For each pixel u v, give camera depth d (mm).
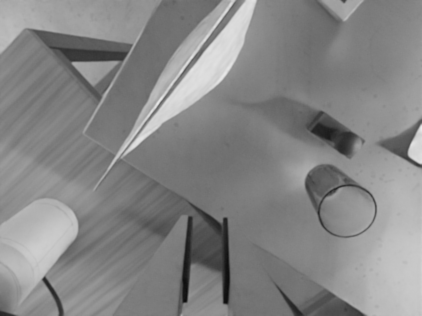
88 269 612
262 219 459
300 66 408
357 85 410
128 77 422
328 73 409
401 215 448
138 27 1266
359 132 424
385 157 430
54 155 561
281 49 404
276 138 431
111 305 628
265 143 433
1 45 1307
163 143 440
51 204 563
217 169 445
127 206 577
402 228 453
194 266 599
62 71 527
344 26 395
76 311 635
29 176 573
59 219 545
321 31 397
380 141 426
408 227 452
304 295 1511
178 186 454
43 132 552
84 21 1270
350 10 375
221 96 422
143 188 568
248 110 424
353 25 394
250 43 405
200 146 439
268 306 108
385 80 407
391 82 408
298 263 473
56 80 531
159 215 578
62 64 532
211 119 429
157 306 107
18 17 1279
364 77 408
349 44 399
